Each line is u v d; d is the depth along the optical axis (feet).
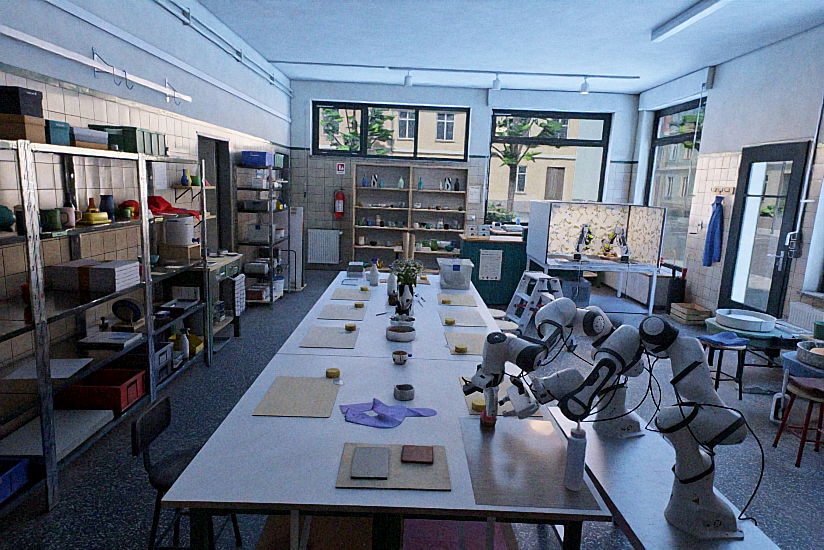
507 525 7.601
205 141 20.411
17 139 7.983
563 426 7.890
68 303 9.334
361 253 31.671
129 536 8.152
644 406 13.777
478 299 13.674
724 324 16.130
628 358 6.281
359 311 11.850
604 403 7.676
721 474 10.667
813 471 11.003
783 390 12.957
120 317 12.036
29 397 8.293
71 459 9.165
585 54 21.661
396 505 4.870
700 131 24.814
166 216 12.209
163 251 14.962
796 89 18.151
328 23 18.807
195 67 17.162
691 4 15.636
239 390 13.659
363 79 28.883
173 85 15.658
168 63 15.313
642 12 16.417
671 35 18.725
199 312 15.652
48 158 10.490
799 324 16.915
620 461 6.966
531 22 17.720
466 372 8.345
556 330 6.441
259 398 7.059
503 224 31.990
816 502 9.909
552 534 8.565
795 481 10.579
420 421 6.575
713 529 5.598
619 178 30.986
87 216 9.722
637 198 30.385
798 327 16.404
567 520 5.109
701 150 23.673
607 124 30.977
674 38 19.077
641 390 14.865
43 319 8.282
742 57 21.150
